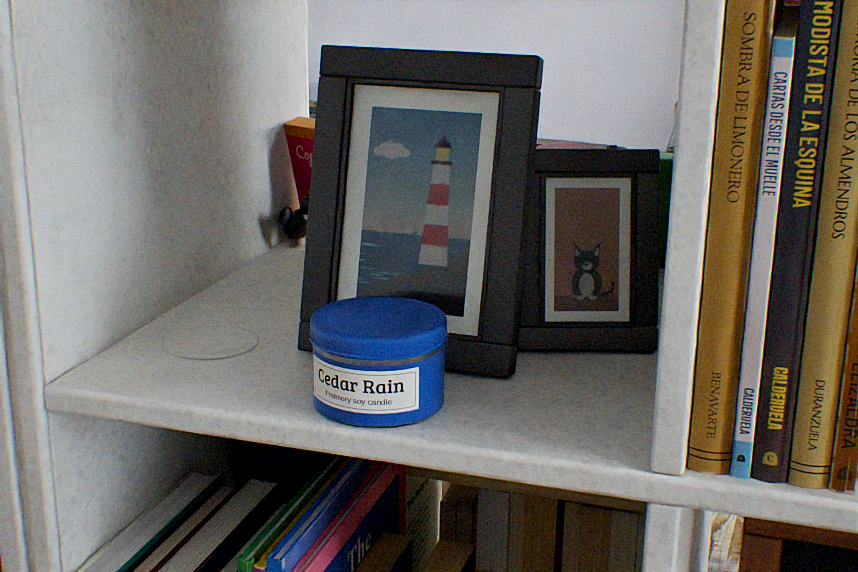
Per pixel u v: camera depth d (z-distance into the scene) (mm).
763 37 504
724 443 561
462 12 3665
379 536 794
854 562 663
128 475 763
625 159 708
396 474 817
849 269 521
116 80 702
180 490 818
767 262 529
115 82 701
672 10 3476
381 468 801
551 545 861
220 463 890
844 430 541
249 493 811
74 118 666
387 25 3749
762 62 507
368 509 766
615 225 716
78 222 680
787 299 531
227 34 830
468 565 765
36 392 661
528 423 621
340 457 791
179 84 774
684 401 552
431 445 598
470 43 3685
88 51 672
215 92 822
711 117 512
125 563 722
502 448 591
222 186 847
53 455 681
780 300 533
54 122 648
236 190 869
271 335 743
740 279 537
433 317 629
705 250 548
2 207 631
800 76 504
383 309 642
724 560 1490
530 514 859
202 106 806
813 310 531
